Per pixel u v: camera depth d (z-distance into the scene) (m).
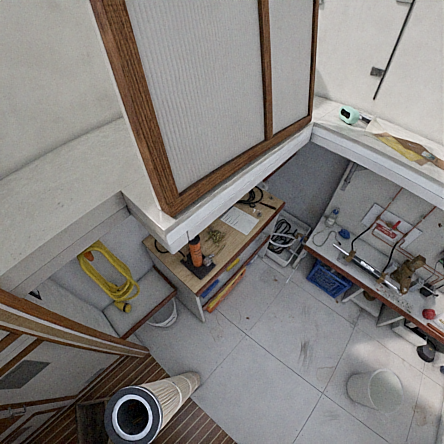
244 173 0.567
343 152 0.826
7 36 0.403
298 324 1.422
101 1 0.166
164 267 1.058
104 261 0.935
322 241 1.412
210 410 1.046
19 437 0.693
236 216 1.189
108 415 0.295
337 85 1.077
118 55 0.215
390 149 0.707
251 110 0.493
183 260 0.989
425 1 0.518
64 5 0.461
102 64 0.689
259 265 1.796
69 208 0.478
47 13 0.443
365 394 0.861
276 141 0.635
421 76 0.717
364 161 0.772
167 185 0.386
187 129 0.376
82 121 0.774
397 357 1.142
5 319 0.352
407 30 0.639
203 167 0.455
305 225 1.972
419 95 0.775
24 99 0.547
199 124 0.392
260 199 1.264
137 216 0.543
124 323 1.058
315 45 0.580
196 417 1.016
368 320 1.372
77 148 0.716
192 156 0.417
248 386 1.145
